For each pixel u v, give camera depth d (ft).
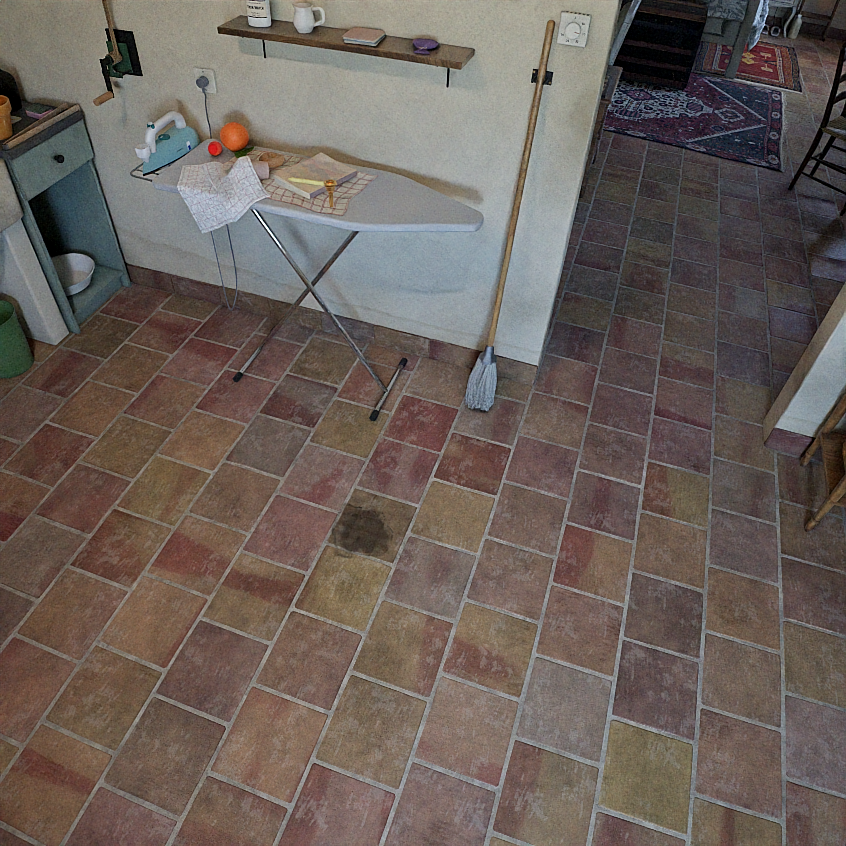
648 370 9.666
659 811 5.638
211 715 6.049
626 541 7.599
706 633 6.837
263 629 6.660
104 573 6.995
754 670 6.570
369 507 7.765
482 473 8.193
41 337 9.401
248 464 8.121
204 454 8.196
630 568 7.352
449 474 8.159
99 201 9.369
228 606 6.813
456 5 6.255
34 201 9.803
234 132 7.347
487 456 8.385
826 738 6.108
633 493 8.083
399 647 6.600
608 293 10.953
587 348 9.946
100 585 6.893
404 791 5.681
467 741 6.000
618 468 8.346
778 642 6.790
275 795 5.605
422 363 9.538
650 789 5.763
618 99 17.012
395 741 5.971
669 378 9.574
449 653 6.582
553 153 6.975
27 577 6.904
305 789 5.652
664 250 11.979
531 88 6.580
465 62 6.277
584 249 11.858
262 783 5.666
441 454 8.381
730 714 6.256
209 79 7.611
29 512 7.472
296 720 6.057
